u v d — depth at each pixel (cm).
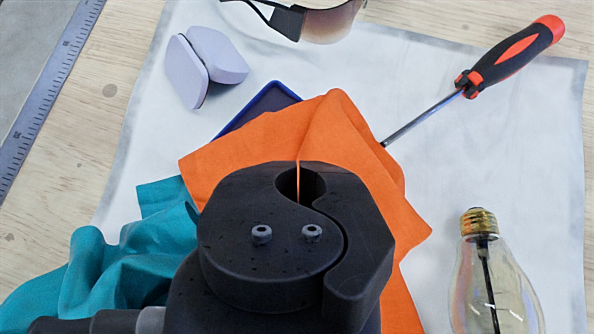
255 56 33.0
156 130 31.4
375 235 10.6
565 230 27.7
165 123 31.5
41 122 32.1
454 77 31.6
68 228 29.6
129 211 29.6
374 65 32.2
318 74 32.2
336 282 8.6
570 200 28.3
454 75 31.6
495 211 28.4
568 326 25.9
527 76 31.3
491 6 33.5
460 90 28.8
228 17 34.1
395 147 30.2
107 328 10.8
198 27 30.2
